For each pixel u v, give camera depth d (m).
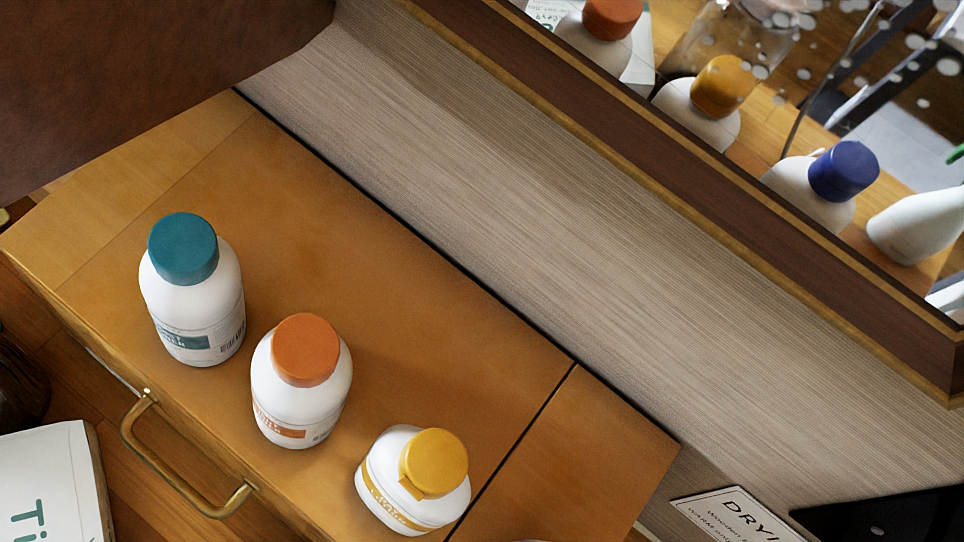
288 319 0.369
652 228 0.385
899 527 0.425
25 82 0.262
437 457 0.353
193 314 0.400
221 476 0.645
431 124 0.444
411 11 0.347
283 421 0.405
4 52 0.245
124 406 0.654
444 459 0.353
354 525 0.467
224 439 0.474
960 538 0.398
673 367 0.463
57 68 0.270
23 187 0.299
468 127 0.423
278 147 0.554
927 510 0.399
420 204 0.519
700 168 0.317
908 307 0.301
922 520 0.408
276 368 0.367
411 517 0.396
